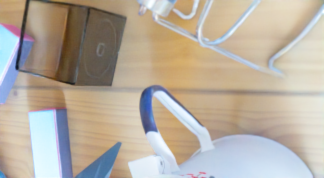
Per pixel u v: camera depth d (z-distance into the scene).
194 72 0.462
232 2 0.432
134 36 0.495
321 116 0.401
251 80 0.431
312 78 0.401
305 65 0.403
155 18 0.279
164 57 0.478
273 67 0.415
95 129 0.538
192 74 0.463
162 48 0.478
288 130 0.418
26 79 0.590
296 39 0.401
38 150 0.558
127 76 0.506
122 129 0.517
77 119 0.552
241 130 0.442
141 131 0.504
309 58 0.401
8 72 0.579
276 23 0.413
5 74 0.578
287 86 0.414
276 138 0.424
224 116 0.450
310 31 0.398
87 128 0.545
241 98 0.438
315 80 0.400
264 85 0.425
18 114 0.606
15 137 0.614
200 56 0.456
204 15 0.289
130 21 0.496
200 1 0.450
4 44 0.569
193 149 0.472
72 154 0.562
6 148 0.626
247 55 0.430
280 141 0.423
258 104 0.430
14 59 0.571
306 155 0.412
